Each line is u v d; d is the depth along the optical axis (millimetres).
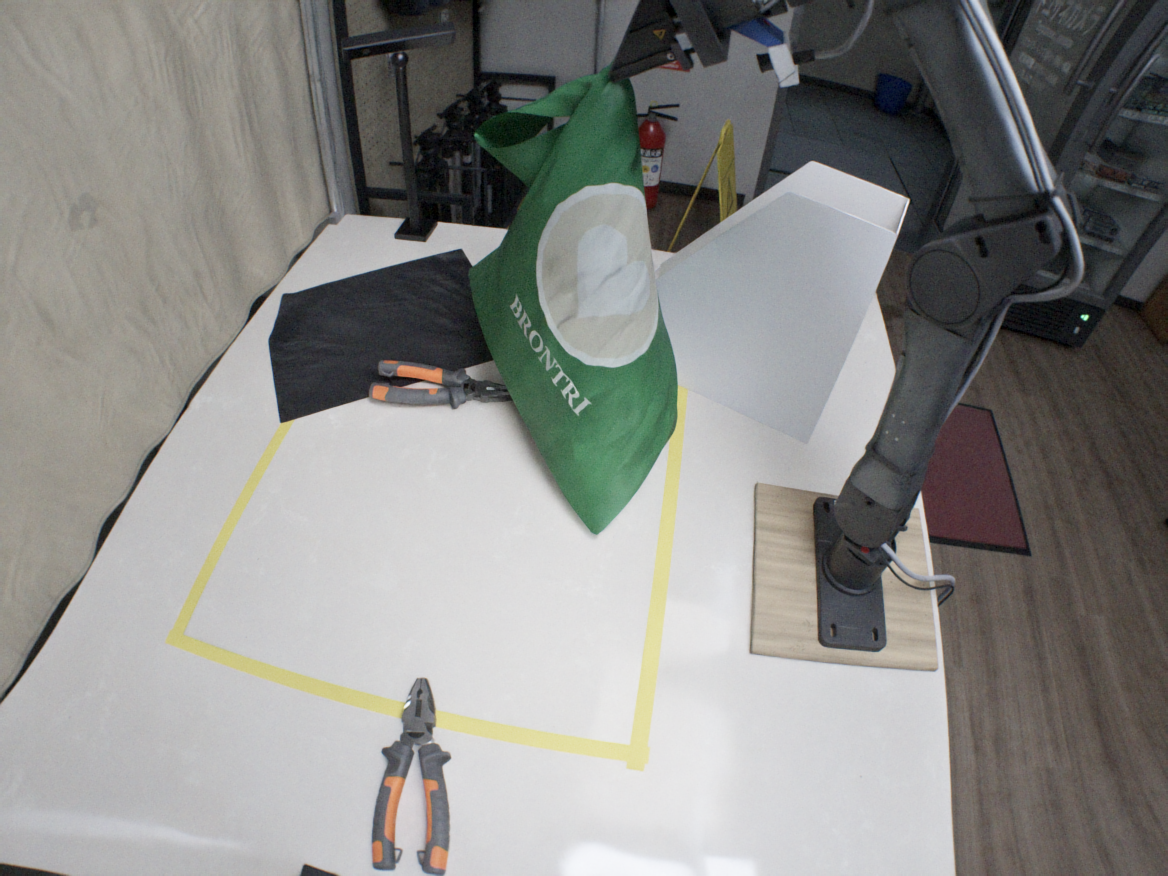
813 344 705
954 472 1780
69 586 583
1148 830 1098
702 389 844
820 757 544
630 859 479
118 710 508
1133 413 2050
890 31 3693
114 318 611
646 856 481
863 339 958
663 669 603
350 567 653
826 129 3524
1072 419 1993
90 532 619
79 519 599
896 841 484
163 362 724
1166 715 1266
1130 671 1344
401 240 1058
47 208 483
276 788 489
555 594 651
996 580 1541
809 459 790
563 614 637
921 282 405
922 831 489
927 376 455
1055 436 1927
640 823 502
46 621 554
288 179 933
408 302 944
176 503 682
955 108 335
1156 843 1084
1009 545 1609
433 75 2019
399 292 960
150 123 589
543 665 599
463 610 632
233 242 842
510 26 2281
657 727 564
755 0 376
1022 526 1662
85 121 506
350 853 459
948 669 1371
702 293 745
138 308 655
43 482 537
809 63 4030
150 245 656
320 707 549
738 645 623
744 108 2394
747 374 787
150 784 467
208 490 699
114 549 629
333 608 619
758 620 631
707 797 519
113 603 584
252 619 600
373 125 1695
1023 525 1665
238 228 845
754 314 725
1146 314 2516
